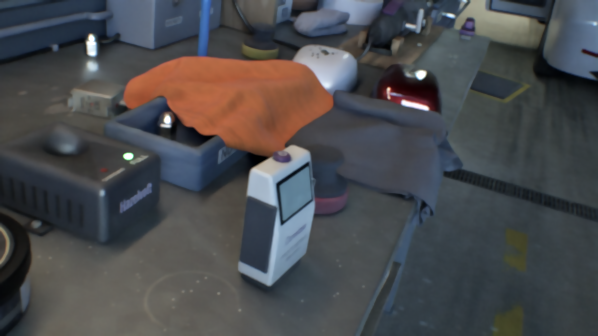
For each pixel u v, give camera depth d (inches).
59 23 33.73
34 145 19.15
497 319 74.04
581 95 174.97
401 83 32.73
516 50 217.69
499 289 79.91
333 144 26.39
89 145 19.91
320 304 17.52
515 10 221.67
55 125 20.70
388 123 28.76
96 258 17.90
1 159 18.50
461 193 104.44
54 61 32.83
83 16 35.40
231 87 25.37
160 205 21.11
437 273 81.13
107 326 15.45
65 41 35.46
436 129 28.20
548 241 93.67
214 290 17.38
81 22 36.27
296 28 46.34
